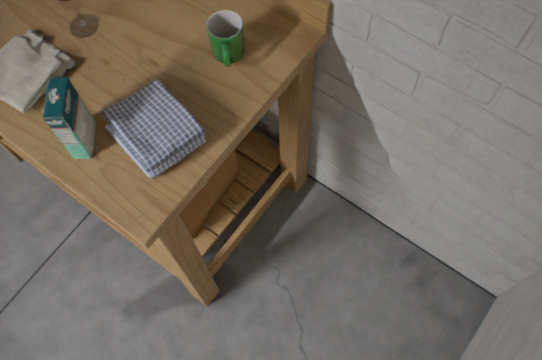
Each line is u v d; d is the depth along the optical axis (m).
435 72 1.209
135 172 1.185
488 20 1.003
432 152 1.467
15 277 2.008
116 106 1.168
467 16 1.027
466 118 1.266
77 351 1.901
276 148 1.973
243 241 2.040
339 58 1.396
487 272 1.831
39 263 2.026
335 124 1.682
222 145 1.205
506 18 0.974
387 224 2.031
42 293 1.983
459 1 1.011
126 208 1.154
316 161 1.986
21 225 2.086
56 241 2.058
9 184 2.153
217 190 1.828
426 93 1.286
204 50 1.302
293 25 1.323
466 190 1.509
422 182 1.626
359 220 2.060
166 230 1.247
